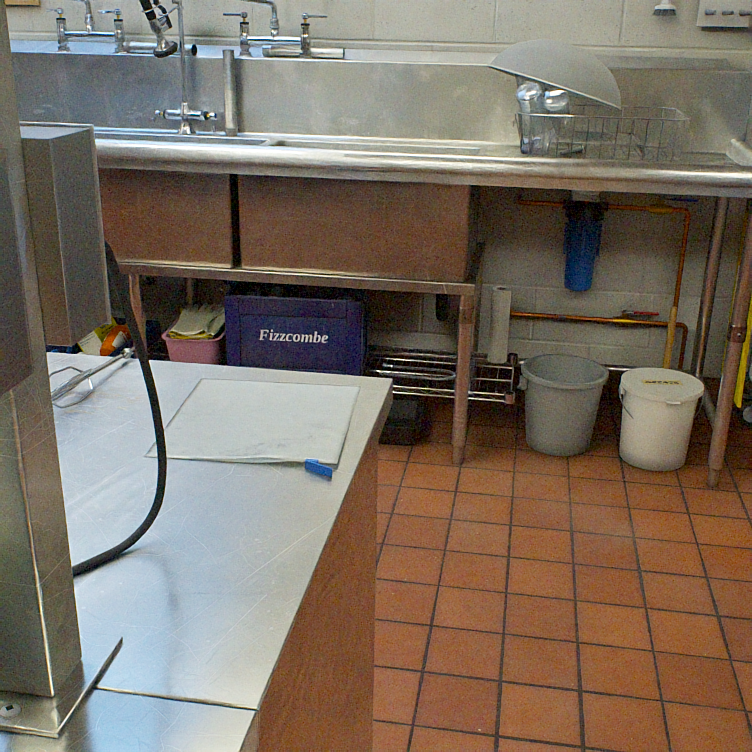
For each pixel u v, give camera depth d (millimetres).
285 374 1070
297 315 2835
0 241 437
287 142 3043
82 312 525
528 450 2959
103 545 724
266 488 814
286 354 2891
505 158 2436
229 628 630
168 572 691
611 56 2982
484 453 2933
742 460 2922
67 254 502
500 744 1770
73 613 574
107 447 884
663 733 1805
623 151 2734
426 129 3036
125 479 825
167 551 718
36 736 534
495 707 1863
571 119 2953
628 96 2901
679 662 2004
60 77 3170
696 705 1880
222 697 568
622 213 3158
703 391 2843
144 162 2600
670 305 3242
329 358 2884
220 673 588
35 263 498
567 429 2880
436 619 2129
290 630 636
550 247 3238
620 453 2922
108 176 2696
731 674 1971
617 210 3157
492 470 2825
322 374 1073
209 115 3087
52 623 547
